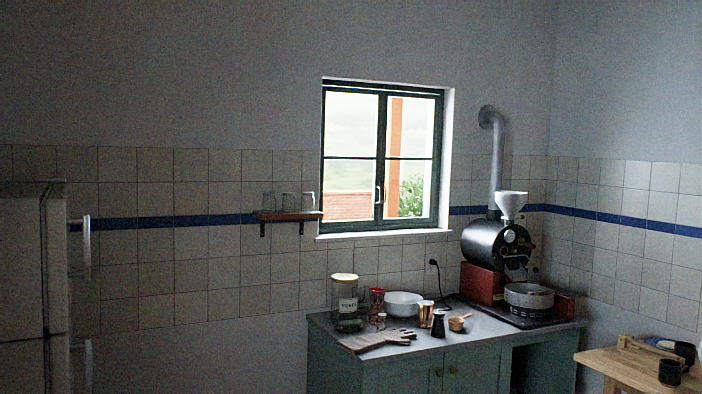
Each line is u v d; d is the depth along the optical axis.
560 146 3.271
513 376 3.216
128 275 2.323
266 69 2.496
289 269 2.658
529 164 3.300
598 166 3.034
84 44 2.152
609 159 2.970
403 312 2.619
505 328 2.601
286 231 2.629
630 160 2.857
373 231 2.935
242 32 2.428
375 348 2.299
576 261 3.181
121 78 2.226
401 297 2.813
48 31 2.092
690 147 2.575
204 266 2.467
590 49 3.067
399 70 2.816
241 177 2.500
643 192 2.794
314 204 2.681
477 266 3.122
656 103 2.722
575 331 2.792
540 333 2.619
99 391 2.321
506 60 3.130
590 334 3.103
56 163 2.155
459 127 3.031
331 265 2.761
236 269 2.536
